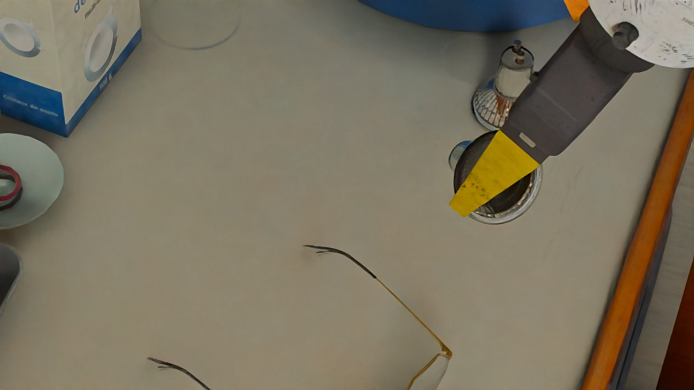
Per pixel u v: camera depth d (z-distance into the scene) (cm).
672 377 221.7
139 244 121.3
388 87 132.4
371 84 132.6
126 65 132.9
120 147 127.3
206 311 117.6
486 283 120.1
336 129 129.3
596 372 113.8
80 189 124.4
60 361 114.5
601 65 90.5
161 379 113.8
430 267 120.9
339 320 117.5
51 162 124.1
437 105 131.3
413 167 127.1
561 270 121.1
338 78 132.9
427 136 129.2
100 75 129.4
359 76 133.1
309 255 121.2
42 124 127.7
